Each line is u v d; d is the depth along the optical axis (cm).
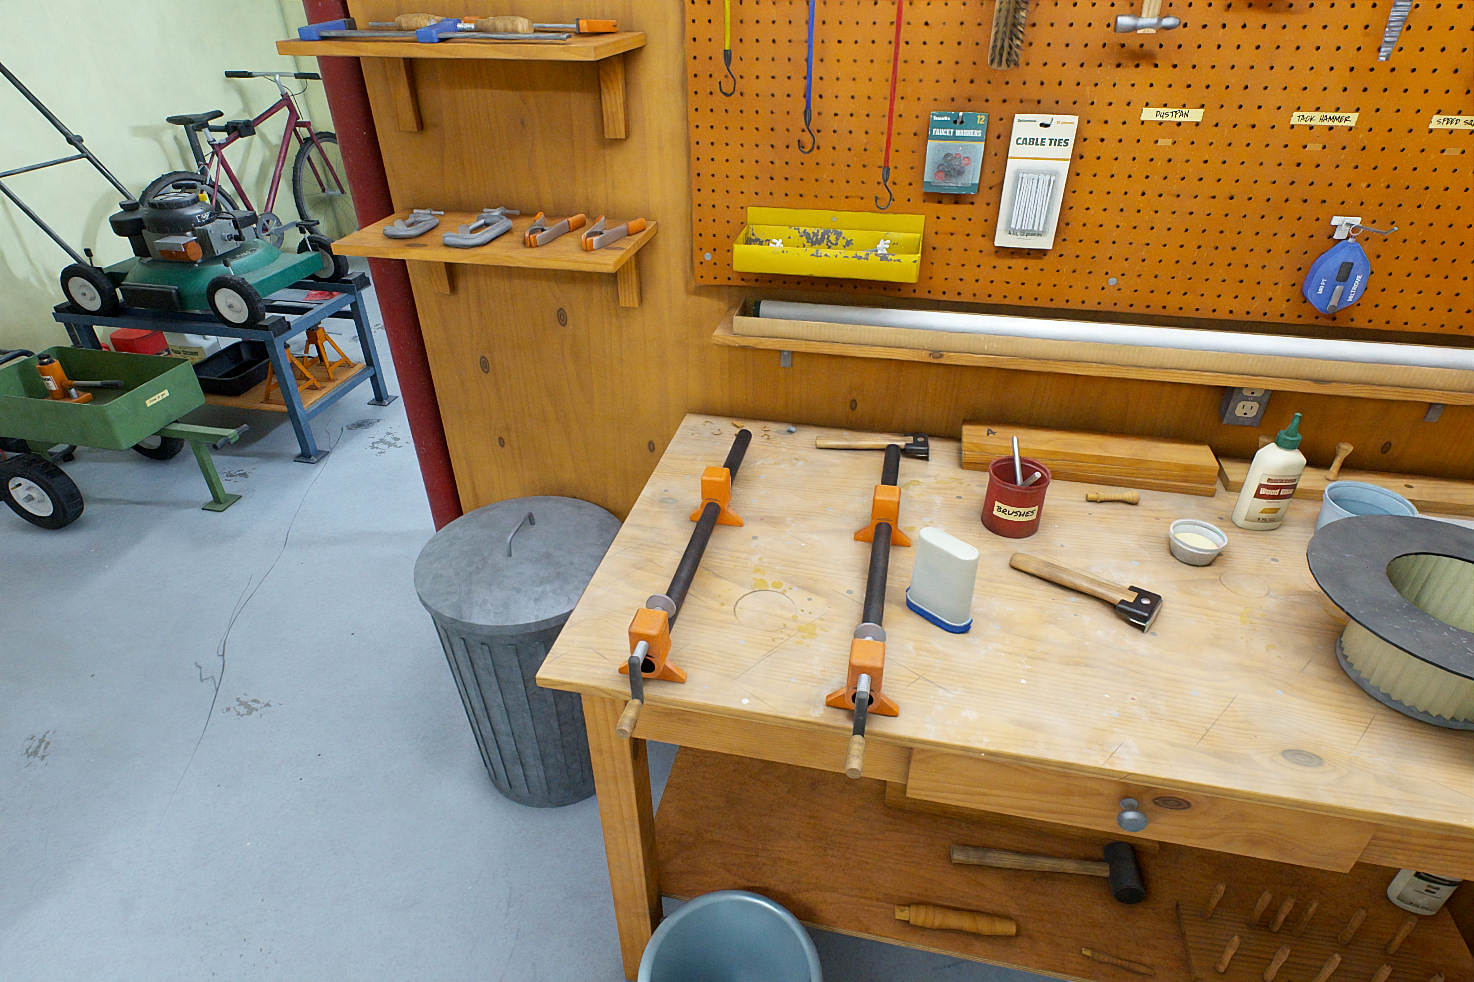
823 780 168.0
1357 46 113.7
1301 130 120.2
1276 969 130.9
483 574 158.4
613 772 121.8
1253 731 99.6
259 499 292.0
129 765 196.5
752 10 126.8
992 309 145.8
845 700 99.7
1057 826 156.8
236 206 406.9
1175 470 141.6
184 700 213.5
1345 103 117.4
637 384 169.2
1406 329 131.3
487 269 162.4
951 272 141.5
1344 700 103.6
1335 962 127.0
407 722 207.0
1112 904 145.9
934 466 151.0
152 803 187.6
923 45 124.5
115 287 302.5
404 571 257.5
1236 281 132.8
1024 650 111.3
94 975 156.1
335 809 186.1
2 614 241.7
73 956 159.1
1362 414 142.0
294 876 172.6
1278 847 99.7
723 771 170.0
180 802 187.8
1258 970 134.4
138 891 170.0
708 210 144.6
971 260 139.7
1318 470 145.0
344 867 174.2
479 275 163.5
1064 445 145.8
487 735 175.9
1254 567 125.9
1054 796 103.1
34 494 269.2
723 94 129.9
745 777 168.7
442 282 163.7
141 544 270.1
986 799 106.0
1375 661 103.3
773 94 134.7
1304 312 133.1
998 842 156.1
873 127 132.0
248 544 269.7
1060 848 155.0
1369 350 129.4
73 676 220.8
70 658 226.5
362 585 251.9
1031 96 125.1
